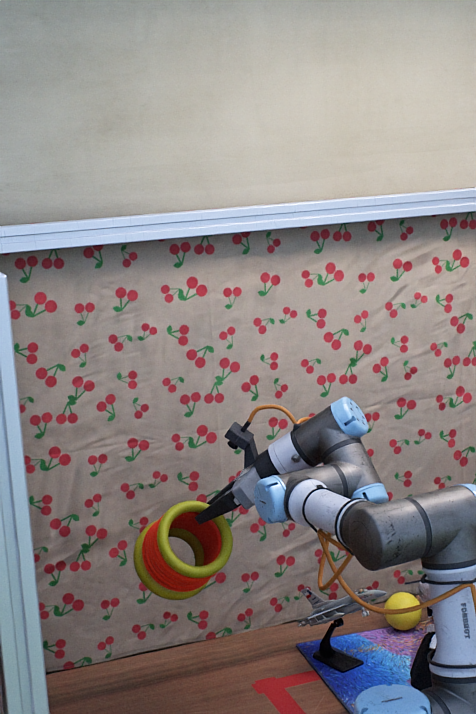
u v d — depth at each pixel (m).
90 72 1.785
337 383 1.981
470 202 1.974
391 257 1.982
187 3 1.826
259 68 1.889
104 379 1.835
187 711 1.723
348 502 1.362
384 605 2.066
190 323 1.867
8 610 1.051
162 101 1.835
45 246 1.720
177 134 1.854
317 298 1.942
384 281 1.986
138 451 1.875
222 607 1.969
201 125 1.867
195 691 1.785
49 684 1.839
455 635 1.339
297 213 1.865
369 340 1.993
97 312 1.813
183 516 1.675
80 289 1.797
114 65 1.797
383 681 1.772
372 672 1.804
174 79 1.837
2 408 1.023
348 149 1.974
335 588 2.048
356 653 1.873
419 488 2.075
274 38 1.891
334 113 1.953
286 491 1.471
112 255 1.807
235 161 1.899
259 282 1.901
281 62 1.902
